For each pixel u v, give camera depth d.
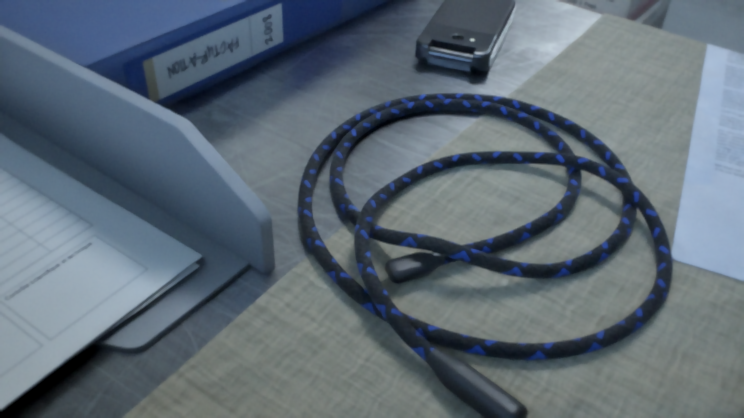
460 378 0.282
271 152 0.419
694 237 0.370
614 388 0.295
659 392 0.294
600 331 0.310
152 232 0.348
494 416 0.273
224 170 0.321
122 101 0.338
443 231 0.368
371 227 0.354
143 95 0.428
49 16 0.465
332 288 0.334
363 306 0.321
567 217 0.380
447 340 0.304
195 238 0.354
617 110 0.468
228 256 0.345
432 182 0.400
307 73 0.493
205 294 0.325
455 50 0.500
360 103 0.464
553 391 0.293
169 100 0.447
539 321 0.322
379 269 0.345
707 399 0.292
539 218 0.367
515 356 0.301
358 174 0.405
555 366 0.303
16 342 0.293
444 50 0.496
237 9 0.460
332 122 0.446
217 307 0.324
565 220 0.378
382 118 0.441
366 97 0.470
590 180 0.407
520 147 0.430
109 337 0.304
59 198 0.366
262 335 0.311
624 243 0.366
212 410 0.280
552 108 0.466
